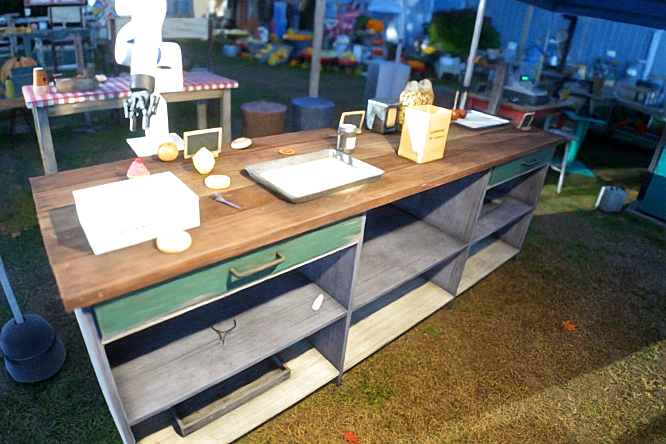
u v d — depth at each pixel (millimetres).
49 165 2286
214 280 958
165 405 1025
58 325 1743
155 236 909
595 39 15095
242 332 1304
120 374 1090
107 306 787
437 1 21537
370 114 1886
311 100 3747
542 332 2051
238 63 10354
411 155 1571
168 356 1175
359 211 1194
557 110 4638
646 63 13933
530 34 17083
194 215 960
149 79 1148
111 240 838
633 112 9591
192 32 4685
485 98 4258
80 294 710
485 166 1660
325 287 1531
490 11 18177
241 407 1408
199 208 1061
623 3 6261
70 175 1173
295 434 1433
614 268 2695
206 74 3134
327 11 27507
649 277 2624
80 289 721
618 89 7789
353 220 1236
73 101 2214
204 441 1268
